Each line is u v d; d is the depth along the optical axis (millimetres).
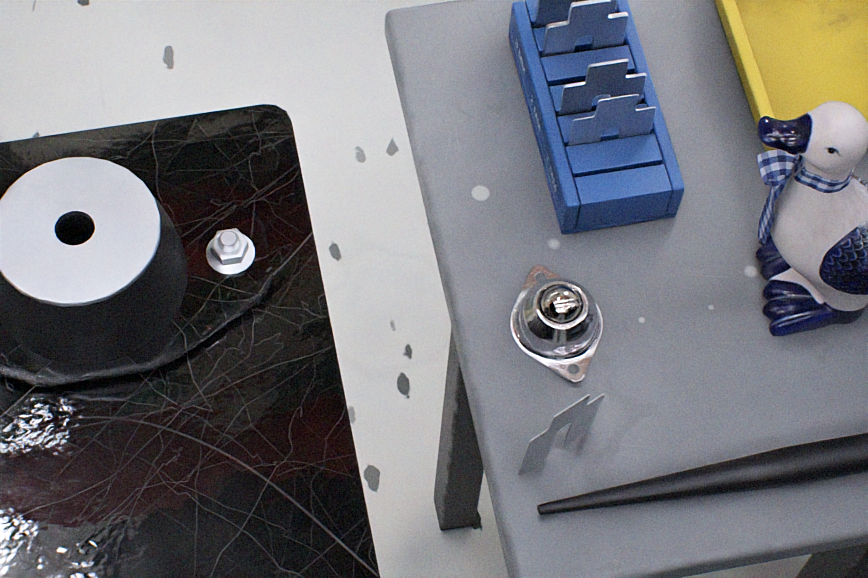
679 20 1138
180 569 754
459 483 1695
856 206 955
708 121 1103
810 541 981
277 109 861
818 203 935
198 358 799
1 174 840
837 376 1025
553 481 990
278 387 794
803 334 1037
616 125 1039
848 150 889
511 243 1059
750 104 1100
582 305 1022
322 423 786
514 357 1025
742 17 1134
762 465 976
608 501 971
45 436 780
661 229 1067
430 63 1117
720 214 1073
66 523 762
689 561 972
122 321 770
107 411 786
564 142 1051
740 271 1055
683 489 973
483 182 1078
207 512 766
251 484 772
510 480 990
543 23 1087
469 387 1021
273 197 838
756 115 1092
